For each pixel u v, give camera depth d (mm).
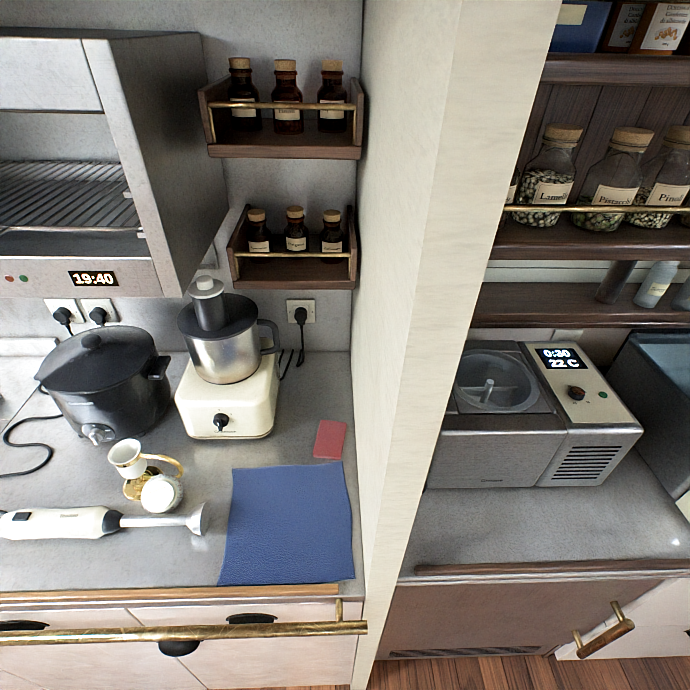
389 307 425
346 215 971
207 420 914
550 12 194
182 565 754
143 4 707
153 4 708
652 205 773
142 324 1165
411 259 310
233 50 754
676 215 961
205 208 764
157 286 628
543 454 777
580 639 1082
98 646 874
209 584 730
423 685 1311
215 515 831
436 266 284
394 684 1311
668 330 992
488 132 228
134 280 620
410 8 311
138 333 985
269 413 944
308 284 819
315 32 740
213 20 725
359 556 774
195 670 1047
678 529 810
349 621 695
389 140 421
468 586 851
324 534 803
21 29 609
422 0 271
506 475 823
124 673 1043
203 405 883
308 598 719
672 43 633
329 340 1227
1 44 428
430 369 351
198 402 882
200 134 736
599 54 610
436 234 268
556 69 614
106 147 829
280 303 1132
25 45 429
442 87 224
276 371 1047
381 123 485
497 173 243
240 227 839
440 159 237
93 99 463
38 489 868
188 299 1114
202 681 1135
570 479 841
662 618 1047
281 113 680
